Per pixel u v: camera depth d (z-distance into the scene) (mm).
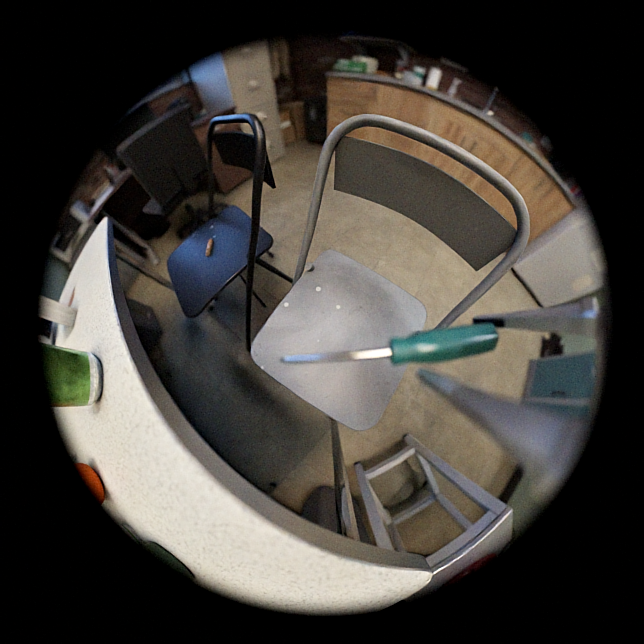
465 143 581
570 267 431
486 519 120
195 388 763
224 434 704
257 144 185
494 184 116
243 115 154
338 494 211
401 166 190
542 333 835
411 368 801
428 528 503
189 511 59
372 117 133
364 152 194
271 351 376
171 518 52
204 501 64
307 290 414
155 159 327
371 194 271
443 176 165
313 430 727
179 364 795
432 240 1021
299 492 628
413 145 867
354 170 236
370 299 408
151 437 75
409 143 871
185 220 1119
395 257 969
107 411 74
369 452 692
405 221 1060
